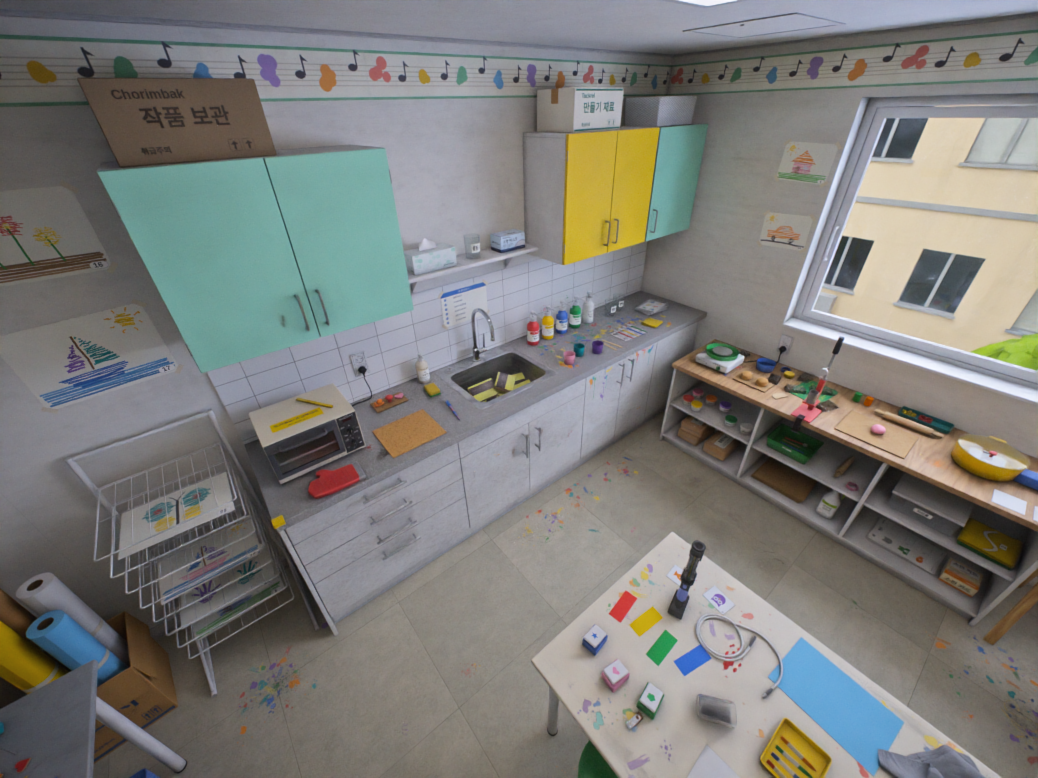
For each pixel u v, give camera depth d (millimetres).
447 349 2440
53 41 1153
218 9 1163
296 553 1707
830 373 2551
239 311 1413
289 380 1944
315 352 1965
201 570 1725
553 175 2108
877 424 2140
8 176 1202
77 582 1749
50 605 1487
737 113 2437
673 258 3099
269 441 1609
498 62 1942
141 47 1257
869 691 1298
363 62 1619
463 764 1639
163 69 1303
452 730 1731
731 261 2775
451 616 2124
